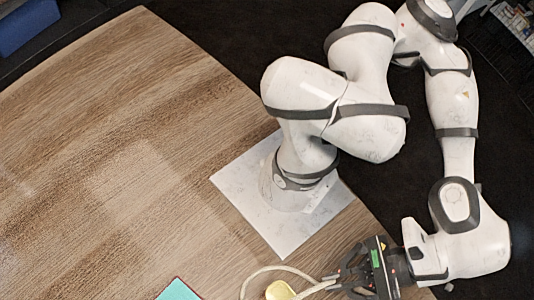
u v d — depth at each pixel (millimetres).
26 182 824
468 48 1770
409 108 1688
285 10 1752
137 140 835
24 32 1514
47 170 827
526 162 1677
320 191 803
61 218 815
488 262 419
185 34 1720
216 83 853
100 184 823
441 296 1583
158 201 819
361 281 589
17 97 851
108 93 849
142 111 843
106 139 835
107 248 808
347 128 451
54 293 798
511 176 1661
